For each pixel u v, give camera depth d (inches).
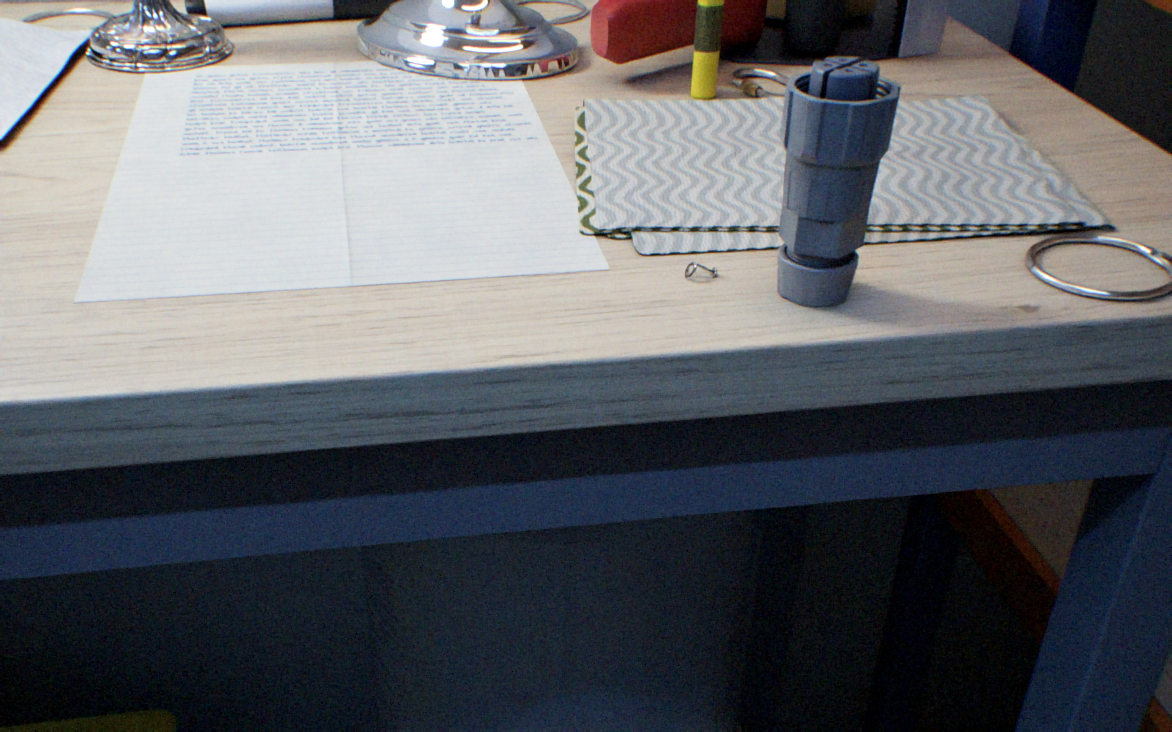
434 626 47.00
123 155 23.99
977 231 21.15
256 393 17.12
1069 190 22.44
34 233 21.02
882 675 46.29
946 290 19.51
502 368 17.53
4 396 16.72
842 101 17.13
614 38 26.74
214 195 22.44
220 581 44.23
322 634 46.33
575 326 18.48
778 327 18.49
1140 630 23.85
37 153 24.04
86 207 21.95
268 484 18.91
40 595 43.33
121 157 23.90
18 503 18.40
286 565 44.30
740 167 23.29
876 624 50.69
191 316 18.65
